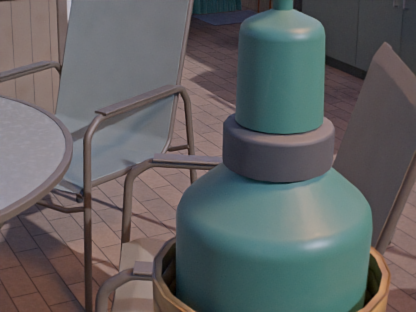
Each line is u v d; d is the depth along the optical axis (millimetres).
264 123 319
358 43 4916
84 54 3001
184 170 3670
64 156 1895
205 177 350
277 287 314
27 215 3222
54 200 3359
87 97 2998
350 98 4679
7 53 4045
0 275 2769
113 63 2939
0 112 2201
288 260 310
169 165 2071
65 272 2799
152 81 2844
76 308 2581
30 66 2921
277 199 319
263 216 317
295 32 308
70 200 3361
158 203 3340
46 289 2689
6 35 4014
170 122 2797
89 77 2993
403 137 1595
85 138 2365
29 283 2723
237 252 314
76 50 3016
